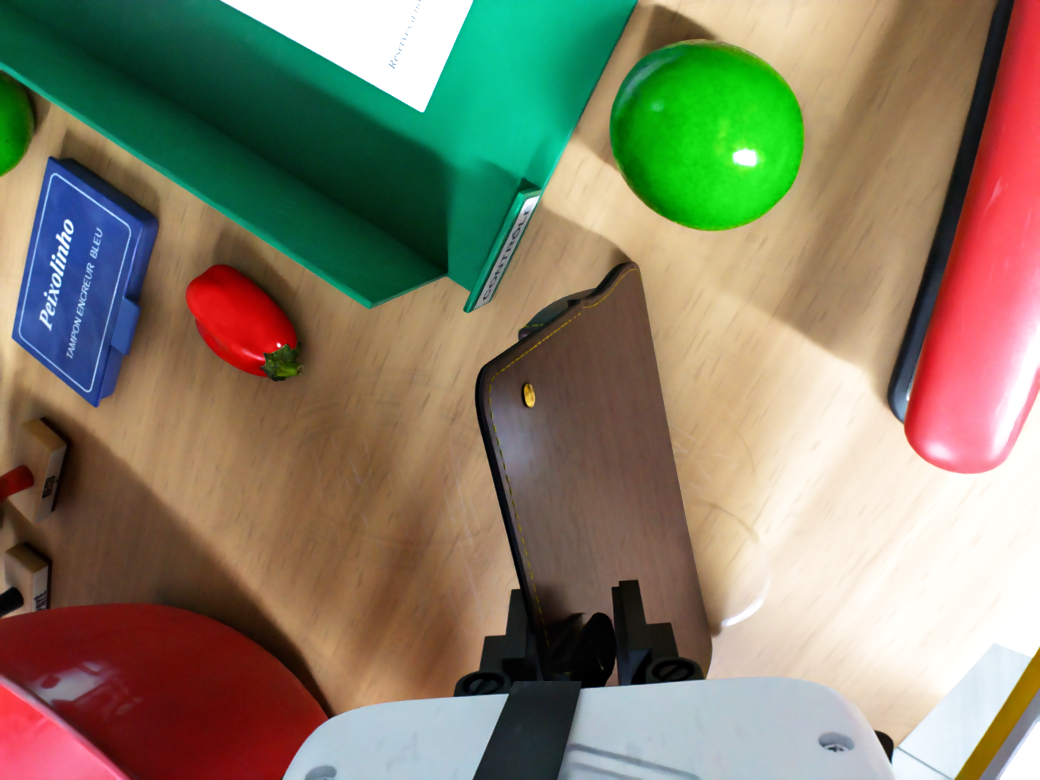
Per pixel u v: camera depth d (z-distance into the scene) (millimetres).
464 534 385
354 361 381
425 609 406
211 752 329
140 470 454
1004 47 223
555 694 152
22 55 348
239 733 349
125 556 481
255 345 373
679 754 132
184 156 331
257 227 306
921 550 310
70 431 469
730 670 355
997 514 296
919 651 321
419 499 389
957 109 265
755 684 149
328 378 389
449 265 347
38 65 346
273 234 307
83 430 464
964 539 303
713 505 337
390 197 348
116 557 484
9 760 464
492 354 355
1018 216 219
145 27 370
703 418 329
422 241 349
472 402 364
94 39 383
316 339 385
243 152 360
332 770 140
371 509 401
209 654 384
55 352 434
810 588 331
